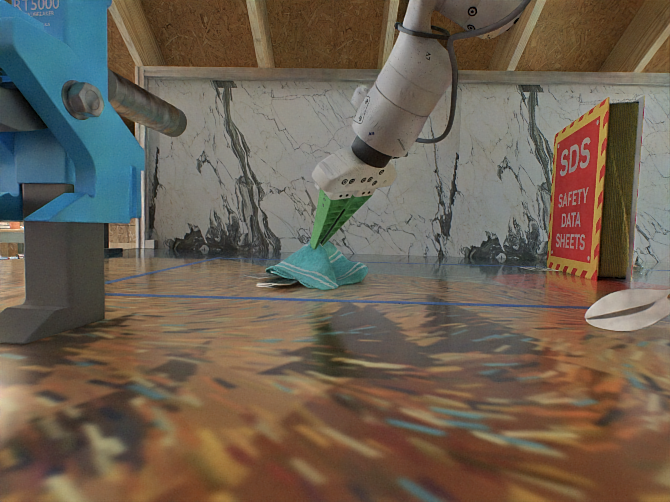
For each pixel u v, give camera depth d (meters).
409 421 0.156
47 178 0.268
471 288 0.528
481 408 0.169
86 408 0.160
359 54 2.034
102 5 0.290
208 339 0.261
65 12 0.259
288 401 0.171
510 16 0.315
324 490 0.114
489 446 0.139
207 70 1.161
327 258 0.551
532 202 1.181
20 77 0.221
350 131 1.186
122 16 1.682
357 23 1.893
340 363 0.221
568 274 0.746
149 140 1.207
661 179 1.164
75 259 0.276
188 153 1.206
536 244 1.188
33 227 0.274
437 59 0.361
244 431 0.145
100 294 0.301
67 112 0.242
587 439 0.146
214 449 0.133
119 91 0.320
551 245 0.867
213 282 0.522
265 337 0.269
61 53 0.236
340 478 0.119
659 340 0.288
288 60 2.074
